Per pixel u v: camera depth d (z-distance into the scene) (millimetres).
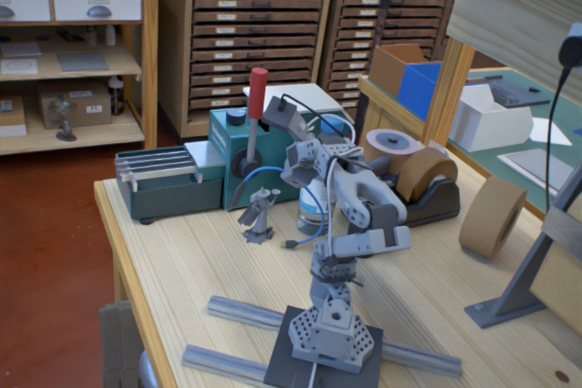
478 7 1107
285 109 742
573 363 804
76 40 2804
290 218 1012
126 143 2958
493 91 1627
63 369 1750
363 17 3067
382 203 641
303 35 2980
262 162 973
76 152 2820
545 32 980
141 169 927
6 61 2485
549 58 980
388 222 606
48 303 1967
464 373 763
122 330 1113
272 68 2893
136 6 2398
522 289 842
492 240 920
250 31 2728
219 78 2793
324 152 678
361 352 712
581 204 708
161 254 886
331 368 707
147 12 2430
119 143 2949
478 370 770
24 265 2108
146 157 959
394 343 764
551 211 727
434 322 837
